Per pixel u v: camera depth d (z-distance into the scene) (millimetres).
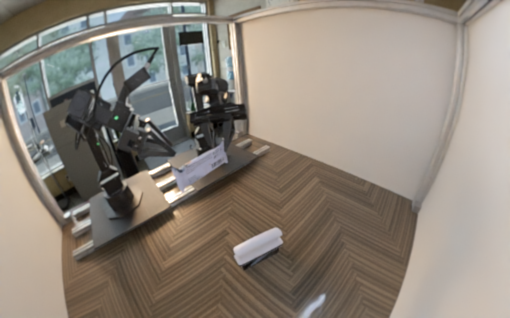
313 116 872
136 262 484
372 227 546
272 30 806
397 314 238
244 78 1109
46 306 168
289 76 871
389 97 558
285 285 426
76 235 529
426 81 414
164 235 595
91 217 601
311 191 757
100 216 612
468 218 166
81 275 386
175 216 678
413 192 595
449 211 267
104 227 562
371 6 411
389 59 492
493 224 83
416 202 551
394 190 671
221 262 505
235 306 381
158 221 653
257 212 682
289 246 540
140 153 282
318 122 865
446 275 155
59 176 1704
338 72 678
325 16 587
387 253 441
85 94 221
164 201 704
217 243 569
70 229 560
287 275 453
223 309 373
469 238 138
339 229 569
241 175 894
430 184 494
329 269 448
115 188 641
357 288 373
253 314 359
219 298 402
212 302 391
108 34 509
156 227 626
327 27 609
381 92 576
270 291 415
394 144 612
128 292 383
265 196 756
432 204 414
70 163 1458
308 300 377
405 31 389
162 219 663
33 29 735
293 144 1047
